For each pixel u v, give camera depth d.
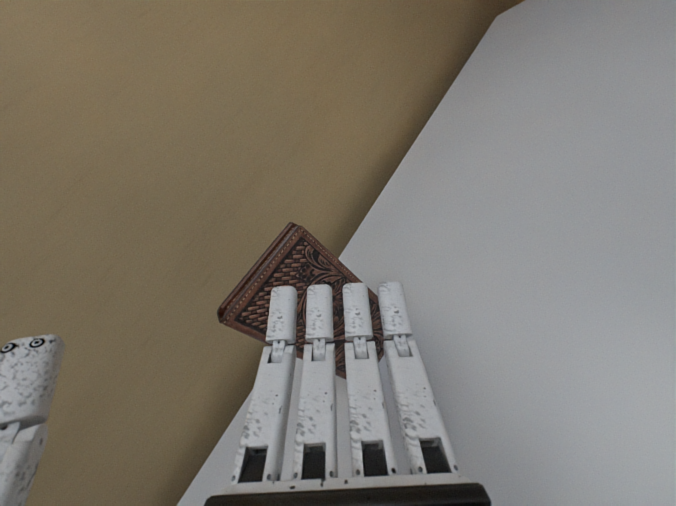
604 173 0.248
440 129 0.494
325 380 0.098
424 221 0.366
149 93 0.285
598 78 0.324
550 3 0.522
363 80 0.478
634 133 0.253
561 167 0.281
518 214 0.279
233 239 0.368
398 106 0.551
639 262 0.192
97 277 0.280
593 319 0.189
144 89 0.282
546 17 0.498
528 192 0.288
